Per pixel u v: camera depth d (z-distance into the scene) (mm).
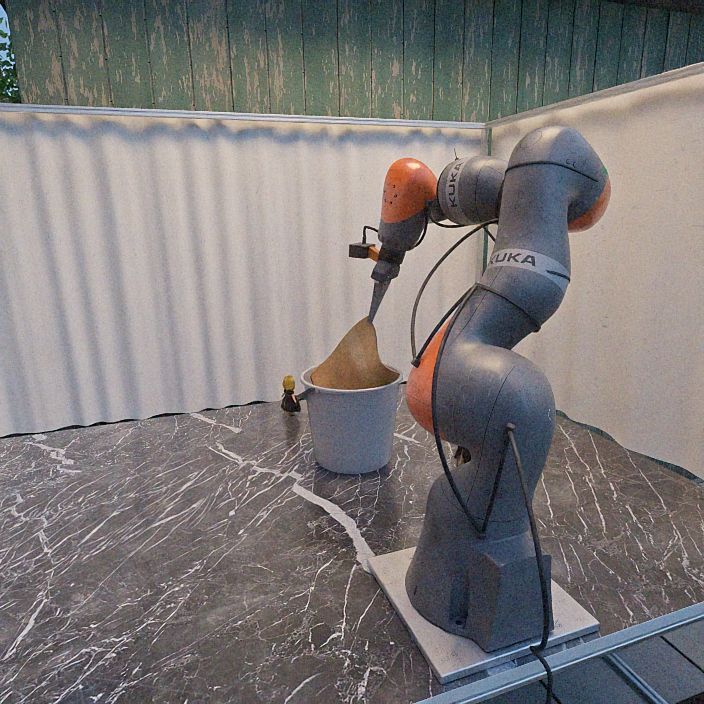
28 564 1066
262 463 1477
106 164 1611
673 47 2297
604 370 1618
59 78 1590
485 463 799
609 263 1556
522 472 703
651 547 1081
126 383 1790
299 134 1784
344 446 1377
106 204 1641
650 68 2283
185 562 1063
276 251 1850
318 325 1983
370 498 1286
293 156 1799
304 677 794
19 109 1478
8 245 1570
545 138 862
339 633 876
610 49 2195
